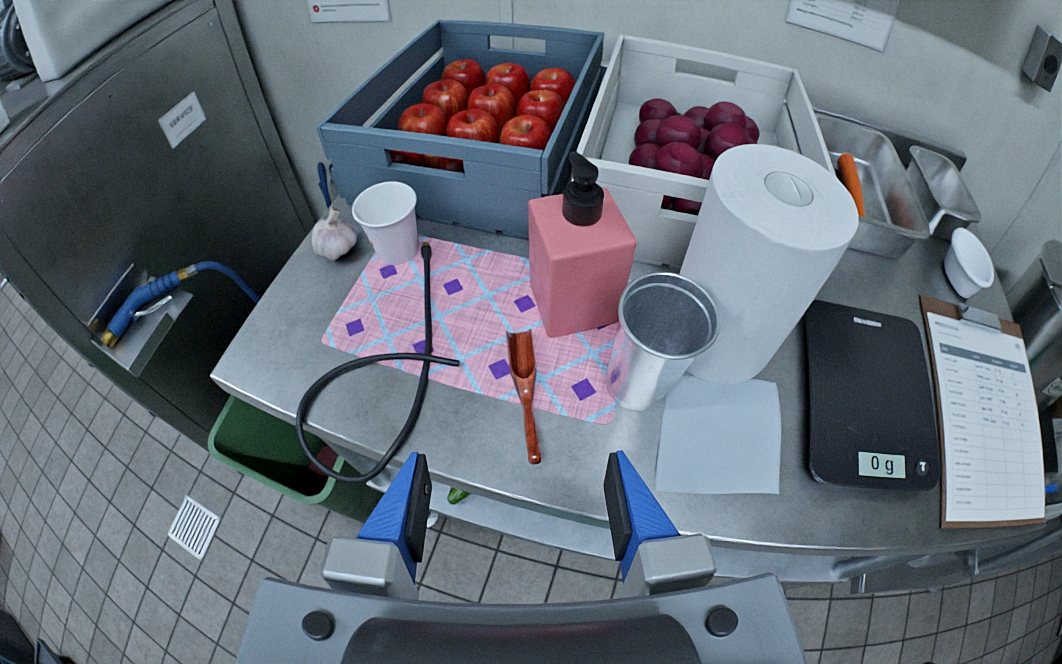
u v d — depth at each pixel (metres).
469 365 0.458
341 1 0.848
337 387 0.441
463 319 0.495
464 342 0.476
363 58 0.949
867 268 0.528
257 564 0.987
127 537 0.953
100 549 0.892
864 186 0.640
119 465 1.120
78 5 0.514
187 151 0.841
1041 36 0.401
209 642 0.787
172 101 0.765
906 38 0.575
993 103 0.562
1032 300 0.505
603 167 0.461
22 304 1.569
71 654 0.537
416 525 0.103
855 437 0.364
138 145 0.709
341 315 0.499
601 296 0.440
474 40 0.763
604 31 0.771
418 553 0.102
